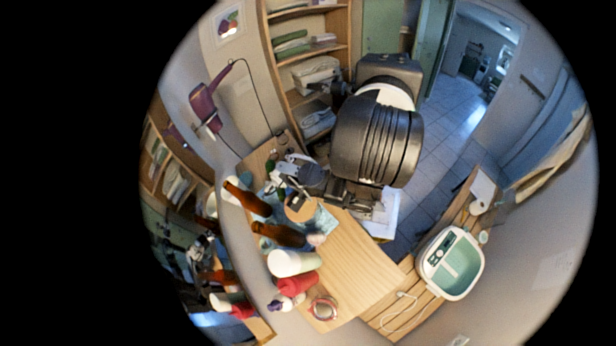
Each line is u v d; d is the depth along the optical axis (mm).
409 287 617
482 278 484
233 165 517
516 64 679
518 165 1341
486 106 2770
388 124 130
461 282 548
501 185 1511
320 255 383
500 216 801
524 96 855
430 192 1432
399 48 1100
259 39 453
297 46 568
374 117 131
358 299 317
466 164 1654
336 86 471
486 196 913
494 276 411
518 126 1165
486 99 3066
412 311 532
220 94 518
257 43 468
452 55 3061
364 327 471
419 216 1297
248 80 634
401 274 363
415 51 778
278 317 182
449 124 2063
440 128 1980
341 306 301
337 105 1310
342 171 150
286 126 1201
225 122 570
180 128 133
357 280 351
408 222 1266
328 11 520
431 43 945
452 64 3306
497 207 867
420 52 980
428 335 356
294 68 765
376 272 366
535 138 928
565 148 194
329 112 1111
